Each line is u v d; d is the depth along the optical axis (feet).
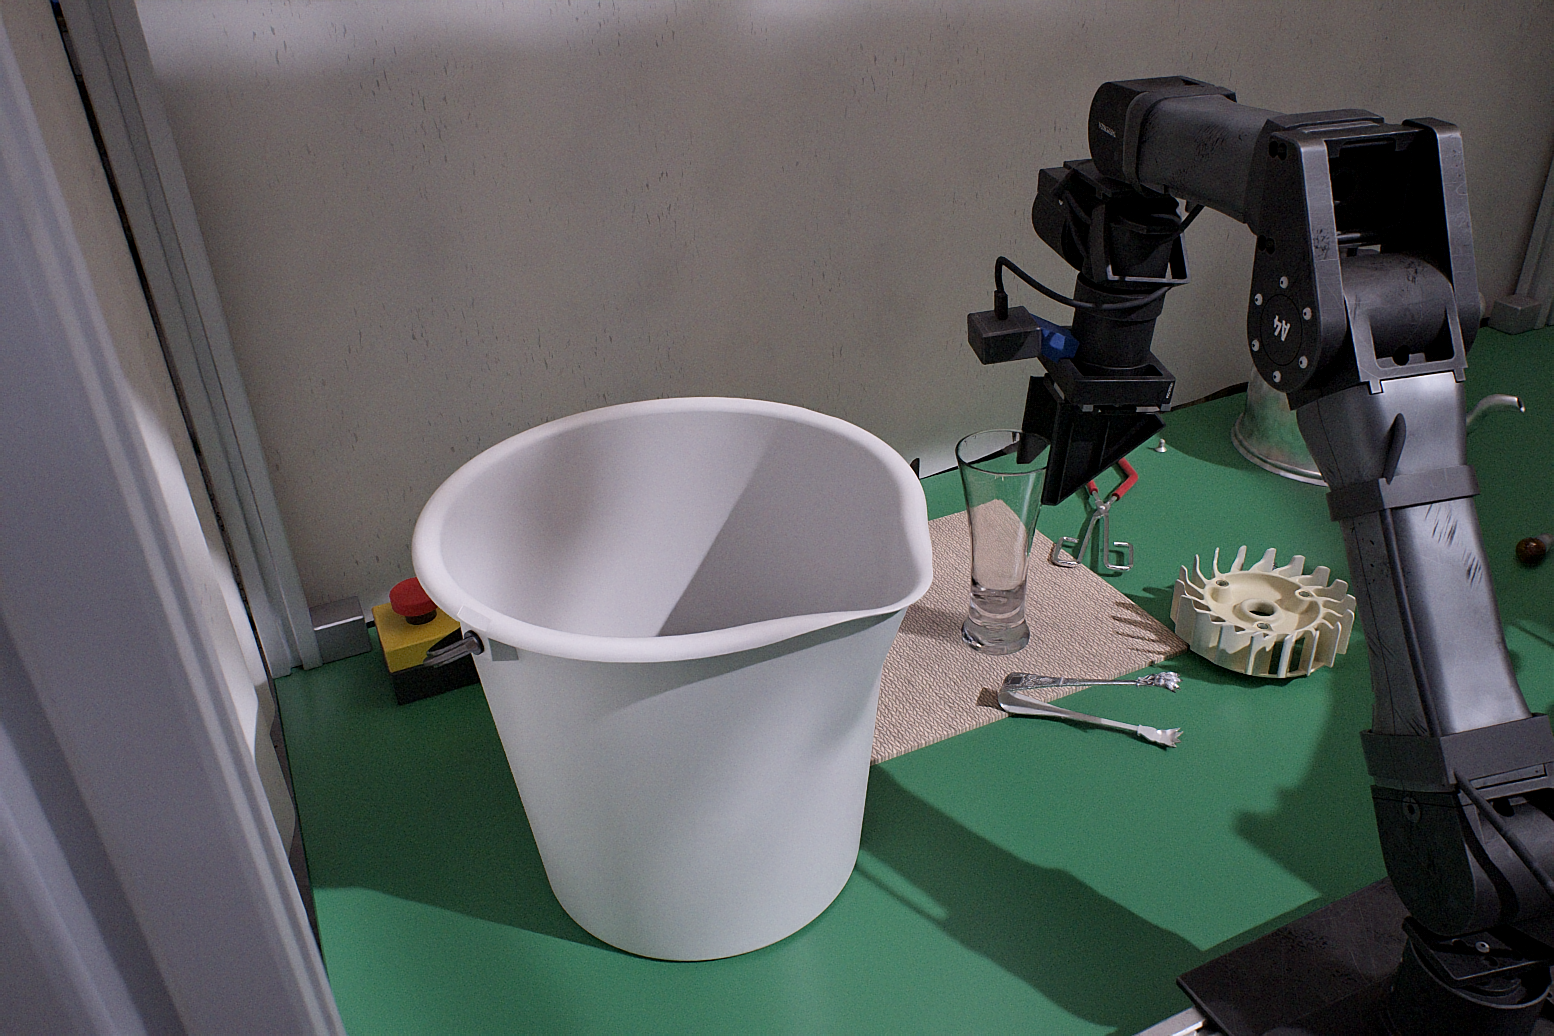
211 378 2.842
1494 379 4.539
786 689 1.998
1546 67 4.543
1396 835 1.932
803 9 3.209
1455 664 1.835
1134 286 2.670
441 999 2.324
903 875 2.547
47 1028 0.513
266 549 3.085
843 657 1.985
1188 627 3.129
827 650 1.965
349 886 2.583
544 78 3.004
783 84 3.282
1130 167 2.450
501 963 2.392
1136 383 2.713
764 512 2.665
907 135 3.466
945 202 3.627
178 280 2.718
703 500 2.688
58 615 0.438
